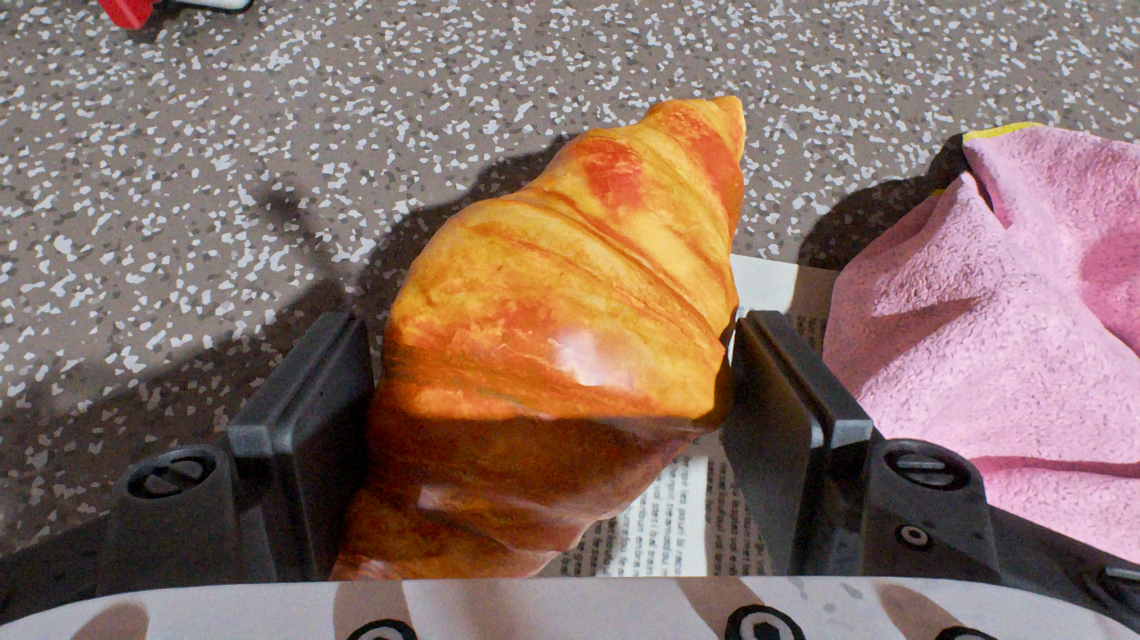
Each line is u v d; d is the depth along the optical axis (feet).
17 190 0.606
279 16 0.715
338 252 0.594
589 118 0.674
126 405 0.526
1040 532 0.242
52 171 0.617
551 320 0.311
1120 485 0.435
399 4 0.731
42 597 0.213
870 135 0.682
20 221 0.593
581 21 0.733
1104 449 0.453
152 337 0.551
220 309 0.565
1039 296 0.428
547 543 0.340
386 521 0.328
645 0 0.752
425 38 0.711
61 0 0.710
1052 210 0.593
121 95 0.659
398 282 0.584
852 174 0.659
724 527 0.504
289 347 0.553
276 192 0.618
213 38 0.697
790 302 0.590
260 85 0.673
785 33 0.740
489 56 0.704
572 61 0.707
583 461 0.325
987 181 0.589
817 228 0.630
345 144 0.646
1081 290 0.561
